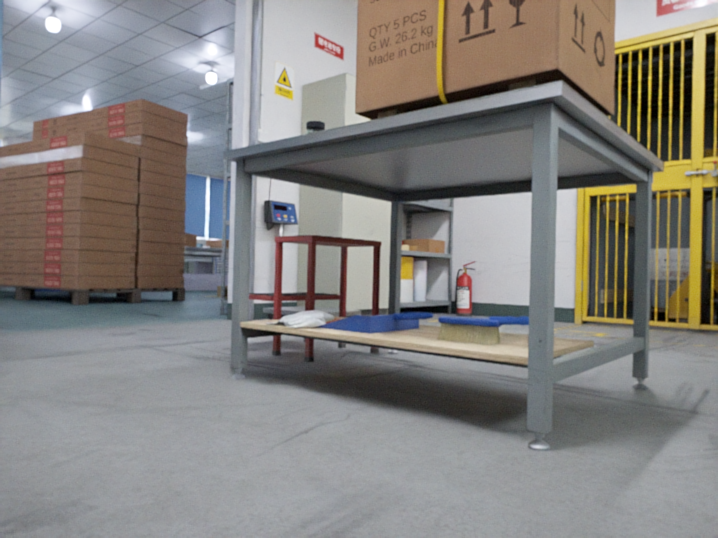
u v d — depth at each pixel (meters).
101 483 0.883
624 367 2.185
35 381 1.645
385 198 2.338
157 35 7.804
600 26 1.286
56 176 5.143
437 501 0.845
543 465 1.020
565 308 4.337
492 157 1.638
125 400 1.438
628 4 4.088
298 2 4.175
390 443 1.129
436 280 5.118
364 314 4.156
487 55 1.181
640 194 1.768
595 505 0.845
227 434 1.163
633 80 4.492
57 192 5.115
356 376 1.853
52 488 0.858
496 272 4.727
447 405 1.472
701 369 2.183
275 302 2.271
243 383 1.692
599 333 3.525
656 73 4.372
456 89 1.229
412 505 0.829
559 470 0.995
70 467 0.950
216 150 15.231
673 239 5.475
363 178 2.056
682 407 1.517
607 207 4.117
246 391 1.581
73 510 0.783
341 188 2.121
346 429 1.222
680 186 3.800
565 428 1.275
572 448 1.126
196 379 1.735
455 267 4.990
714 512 0.830
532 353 1.118
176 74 9.356
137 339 2.668
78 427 1.187
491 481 0.934
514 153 1.578
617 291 4.714
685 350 2.772
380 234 4.247
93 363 1.976
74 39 8.013
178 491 0.859
